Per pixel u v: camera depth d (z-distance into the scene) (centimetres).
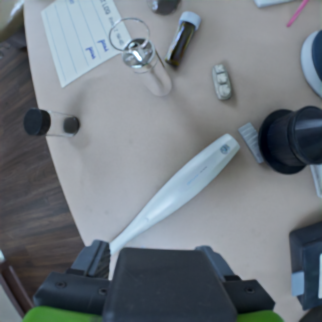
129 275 5.1
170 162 21.5
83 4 21.6
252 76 19.3
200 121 20.6
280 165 17.8
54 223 126.0
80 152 23.3
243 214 20.6
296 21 17.6
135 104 21.6
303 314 20.0
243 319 5.6
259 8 18.2
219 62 19.7
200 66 20.1
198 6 19.4
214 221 21.2
